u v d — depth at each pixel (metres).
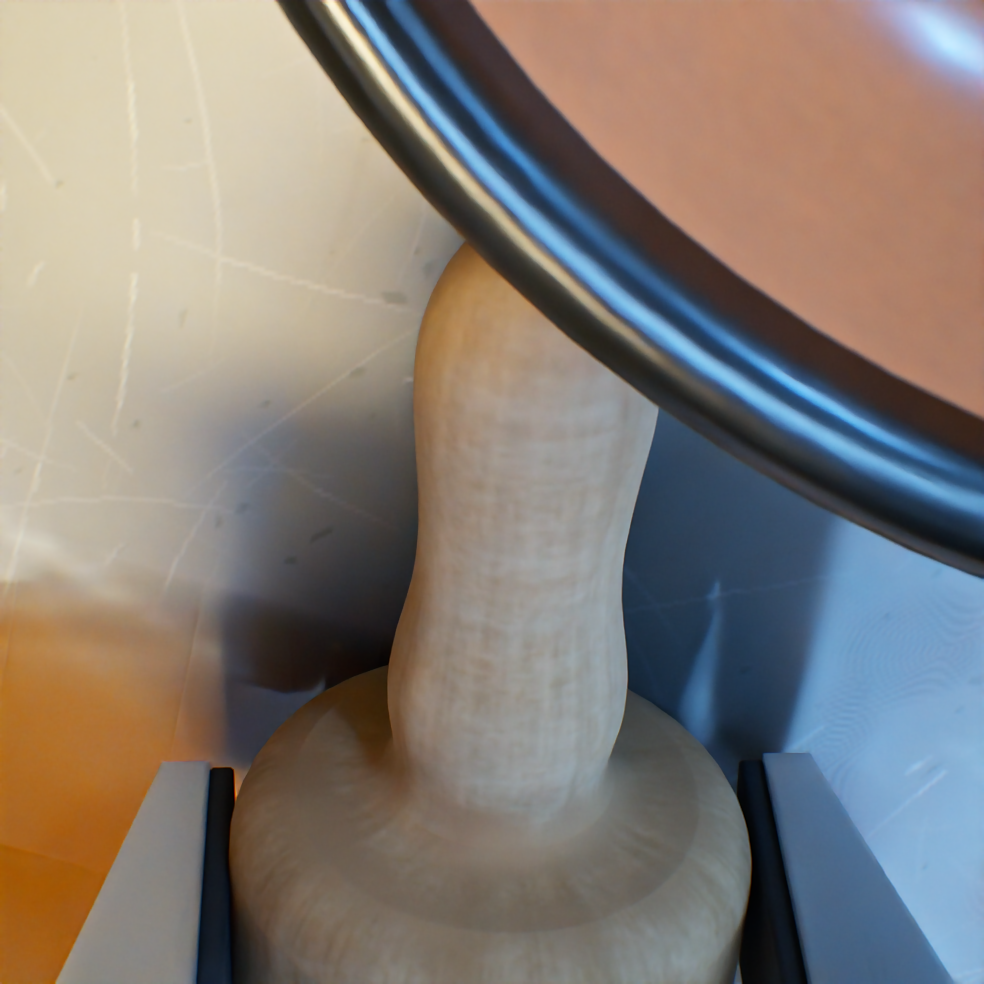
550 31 0.153
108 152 0.226
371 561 0.244
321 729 0.232
